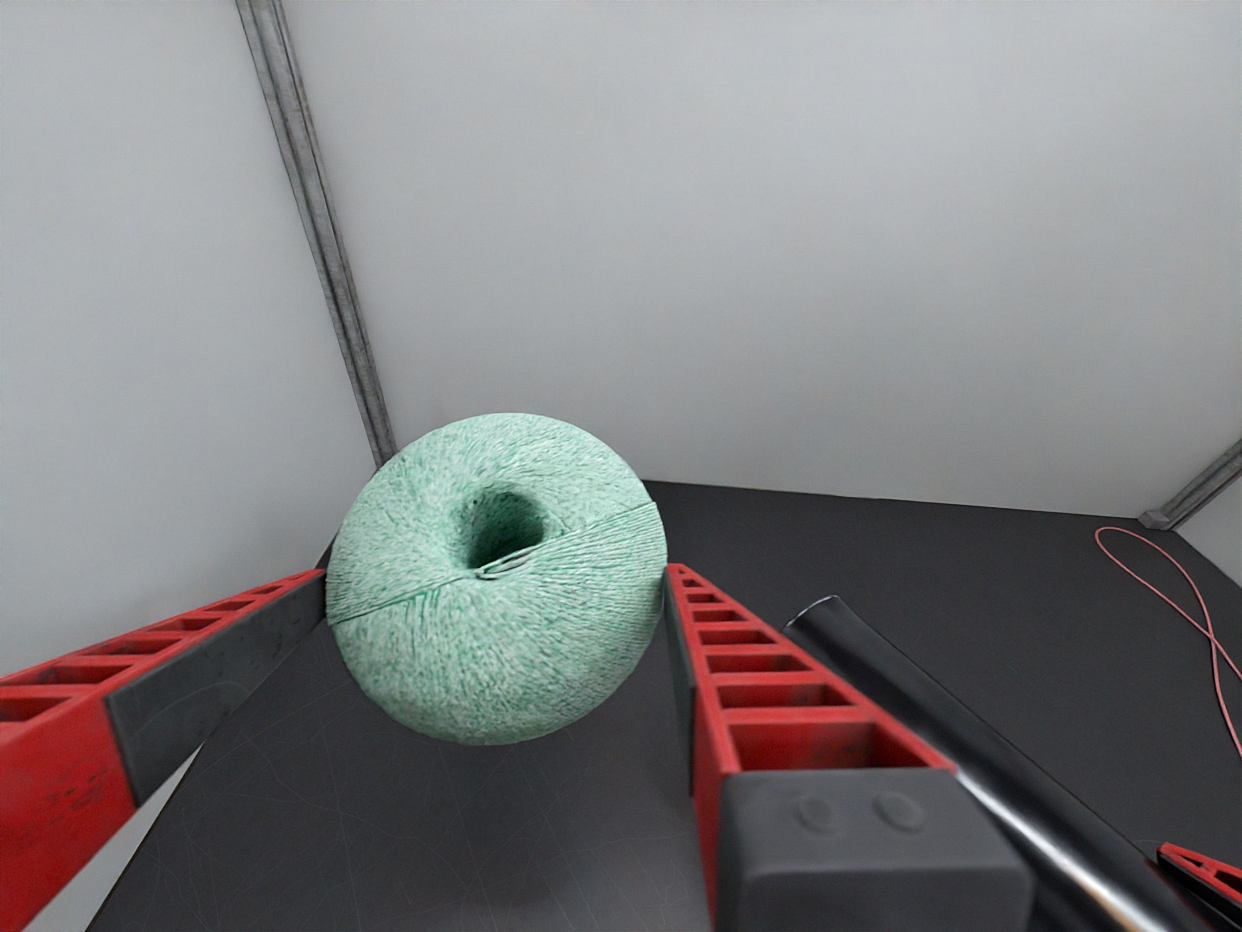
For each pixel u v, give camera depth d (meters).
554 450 0.136
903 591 0.511
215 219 0.311
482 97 0.361
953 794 0.057
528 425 0.145
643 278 0.446
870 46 0.343
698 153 0.384
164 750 0.089
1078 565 0.570
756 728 0.070
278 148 0.363
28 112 0.210
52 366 0.226
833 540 0.558
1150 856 0.347
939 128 0.374
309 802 0.319
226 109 0.313
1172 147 0.382
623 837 0.322
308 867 0.294
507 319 0.471
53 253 0.223
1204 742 0.418
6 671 0.218
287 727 0.351
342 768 0.335
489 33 0.338
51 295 0.224
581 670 0.119
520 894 0.295
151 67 0.262
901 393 0.526
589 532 0.124
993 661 0.457
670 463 0.588
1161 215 0.413
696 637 0.095
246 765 0.331
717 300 0.459
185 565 0.310
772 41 0.341
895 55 0.346
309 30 0.337
